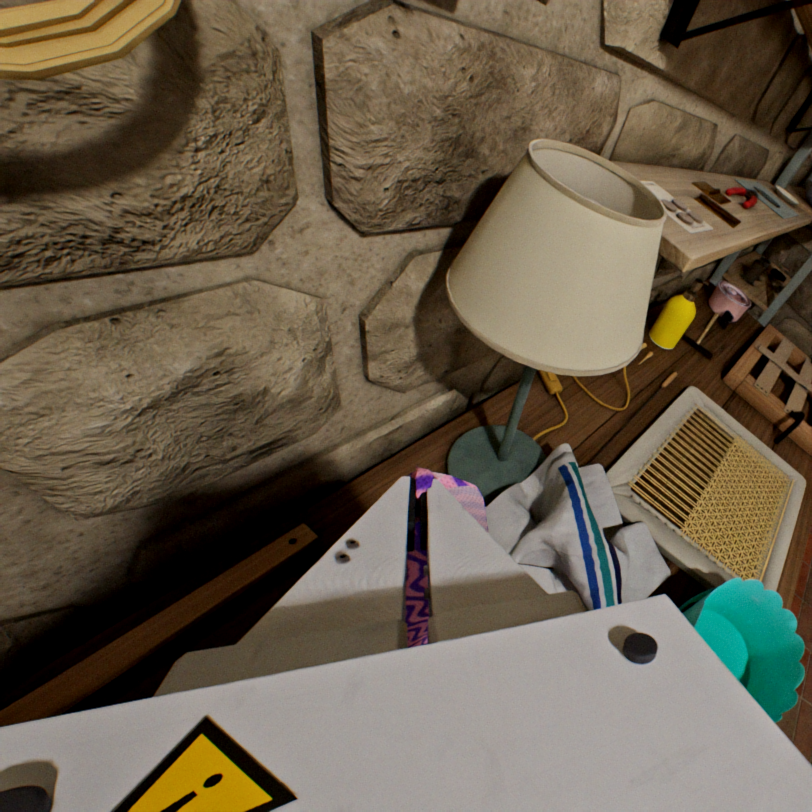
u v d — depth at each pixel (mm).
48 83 123
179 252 193
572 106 372
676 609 77
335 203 256
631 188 354
